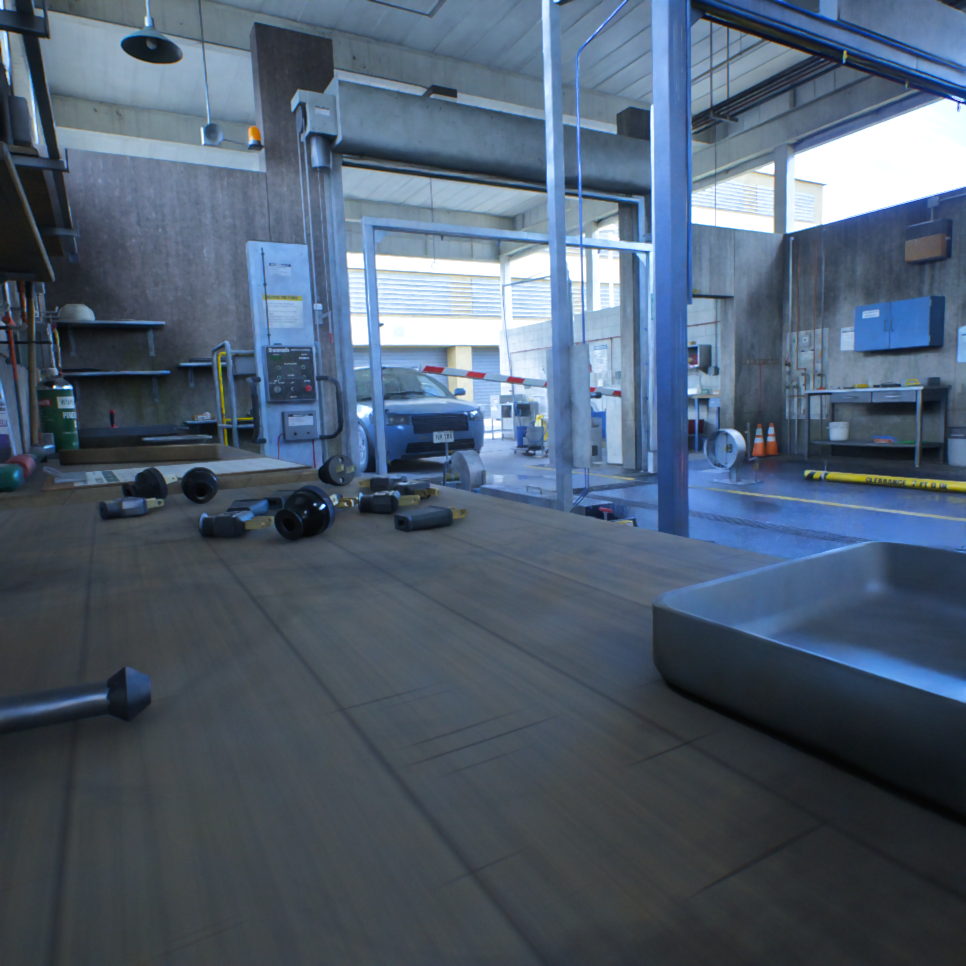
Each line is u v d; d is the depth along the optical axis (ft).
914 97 26.619
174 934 0.370
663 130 9.358
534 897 0.387
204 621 0.917
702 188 35.888
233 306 19.866
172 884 0.410
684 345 9.722
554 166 10.207
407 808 0.476
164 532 1.607
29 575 1.227
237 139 32.958
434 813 0.469
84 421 18.261
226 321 19.805
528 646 0.776
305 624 0.887
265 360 13.293
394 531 1.501
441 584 1.053
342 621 0.893
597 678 0.681
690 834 0.436
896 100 26.875
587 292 44.243
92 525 1.753
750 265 30.341
